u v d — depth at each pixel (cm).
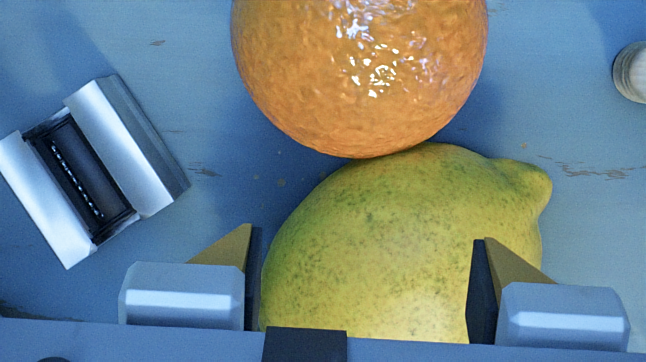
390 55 31.7
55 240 36.8
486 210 33.7
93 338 17.0
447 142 39.5
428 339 33.3
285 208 39.8
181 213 39.9
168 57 39.3
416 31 31.7
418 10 31.7
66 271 40.1
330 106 32.5
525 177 35.6
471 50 33.2
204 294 18.0
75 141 38.4
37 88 39.4
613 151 39.5
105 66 39.3
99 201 38.5
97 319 40.3
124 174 36.5
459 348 17.2
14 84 39.4
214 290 18.2
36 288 40.2
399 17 31.5
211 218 39.9
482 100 39.3
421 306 33.0
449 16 32.2
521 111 39.4
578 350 17.4
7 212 39.9
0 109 39.5
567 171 39.6
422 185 33.7
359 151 34.1
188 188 38.9
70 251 36.8
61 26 39.2
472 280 21.8
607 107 39.3
